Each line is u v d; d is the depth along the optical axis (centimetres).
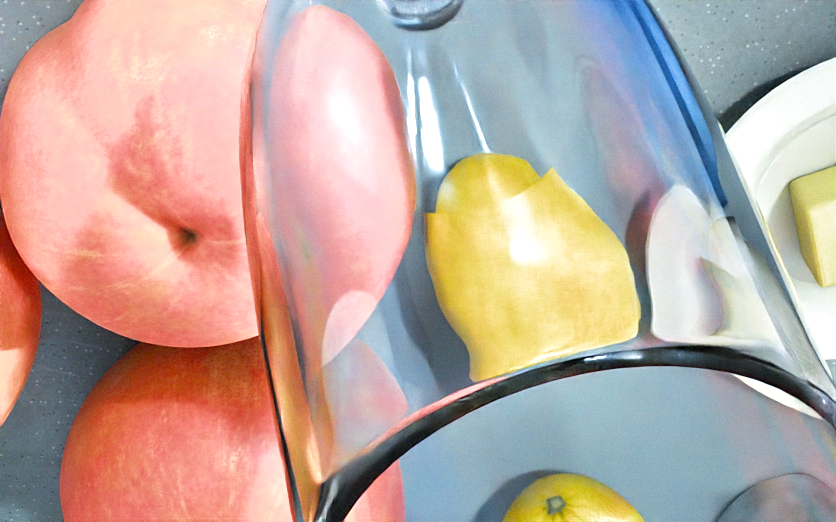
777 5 33.3
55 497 39.8
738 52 34.0
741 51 34.0
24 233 26.8
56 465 39.1
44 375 37.1
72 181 25.8
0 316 29.5
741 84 34.5
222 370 32.3
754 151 34.3
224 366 32.4
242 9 26.1
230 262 26.7
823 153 35.4
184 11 25.8
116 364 34.2
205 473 30.9
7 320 29.8
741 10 33.3
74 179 25.8
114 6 26.2
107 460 31.6
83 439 32.7
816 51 34.2
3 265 29.9
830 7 33.5
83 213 25.9
